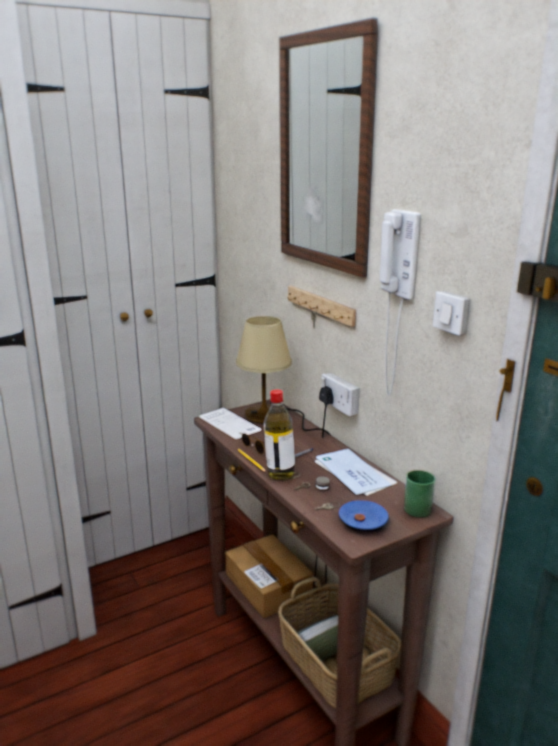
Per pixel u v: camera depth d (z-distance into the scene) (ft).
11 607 6.804
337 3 5.332
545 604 4.690
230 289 8.046
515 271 4.254
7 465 6.297
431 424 5.311
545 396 4.298
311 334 6.629
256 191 7.043
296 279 6.679
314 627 6.274
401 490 5.545
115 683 6.845
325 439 6.443
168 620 7.712
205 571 8.556
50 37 6.398
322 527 5.038
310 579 6.518
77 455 7.980
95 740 6.216
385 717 6.449
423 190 4.893
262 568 7.082
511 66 4.043
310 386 6.839
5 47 5.194
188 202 7.693
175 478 8.854
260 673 6.966
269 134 6.601
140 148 7.199
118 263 7.483
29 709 6.542
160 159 7.355
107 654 7.219
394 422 5.726
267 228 6.990
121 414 8.123
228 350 8.434
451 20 4.373
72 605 7.280
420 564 5.283
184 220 7.739
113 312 7.639
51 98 6.575
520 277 4.170
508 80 4.080
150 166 7.321
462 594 5.377
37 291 5.928
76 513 6.863
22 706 6.576
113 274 7.493
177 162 7.469
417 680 5.846
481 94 4.276
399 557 5.178
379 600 6.472
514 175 4.174
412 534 4.958
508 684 5.116
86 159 6.938
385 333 5.601
